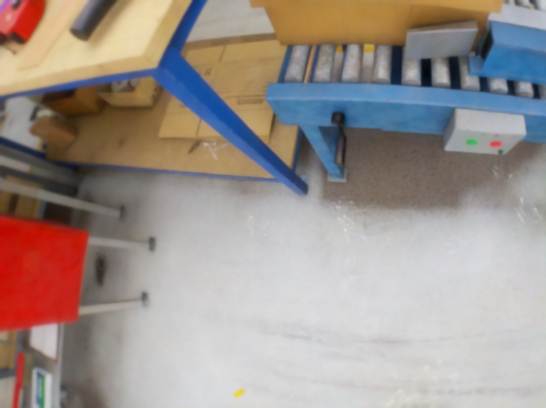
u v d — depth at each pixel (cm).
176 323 91.9
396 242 100.6
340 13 44.1
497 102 48.7
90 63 24.9
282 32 49.1
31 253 47.0
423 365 86.4
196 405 81.0
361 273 97.6
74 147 95.1
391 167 109.3
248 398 82.9
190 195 108.6
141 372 84.3
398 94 49.7
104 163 91.4
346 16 44.8
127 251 101.3
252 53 100.4
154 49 26.1
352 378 85.7
